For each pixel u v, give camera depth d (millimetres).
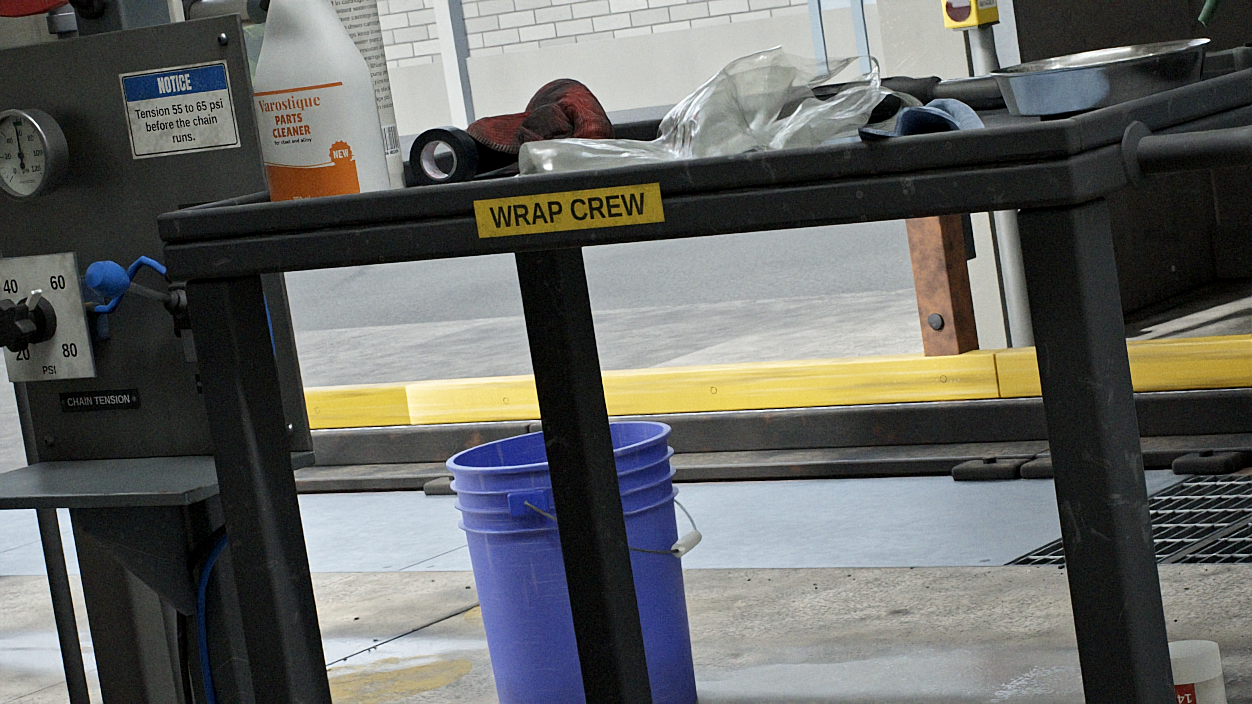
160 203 2885
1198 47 2209
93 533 2857
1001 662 4358
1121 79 2188
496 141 2604
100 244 2940
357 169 2429
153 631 3522
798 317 8483
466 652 4950
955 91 2472
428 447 6726
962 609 4718
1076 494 2042
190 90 2837
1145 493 2056
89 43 2900
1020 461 5709
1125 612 2038
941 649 4487
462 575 5586
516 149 2599
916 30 7126
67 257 2890
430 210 2301
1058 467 2046
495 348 8837
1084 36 7477
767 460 6106
